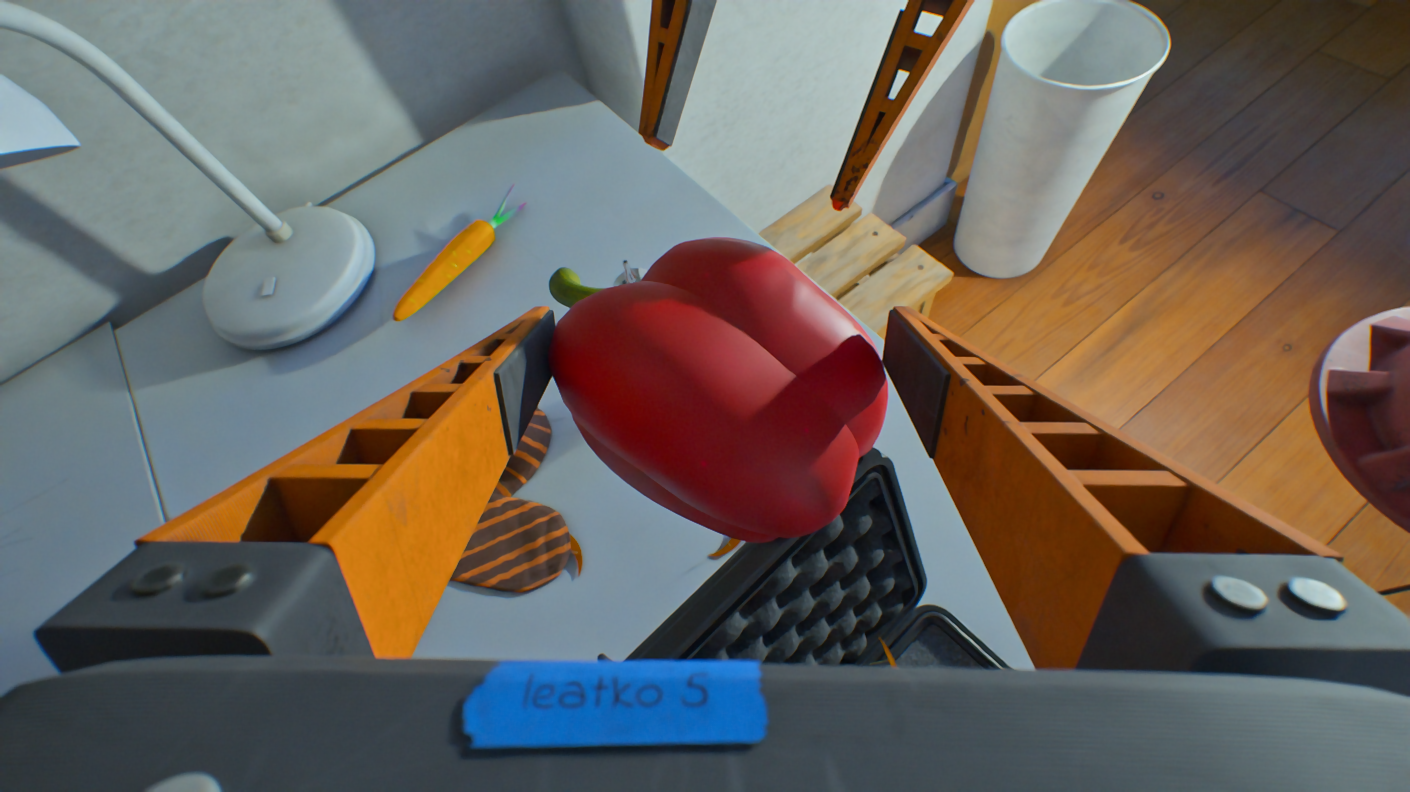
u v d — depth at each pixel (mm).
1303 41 1602
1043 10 1080
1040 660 81
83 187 604
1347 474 423
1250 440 1157
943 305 1393
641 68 712
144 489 575
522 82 801
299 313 612
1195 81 1593
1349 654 54
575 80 770
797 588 285
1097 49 1112
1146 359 1262
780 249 897
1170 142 1513
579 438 531
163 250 682
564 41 798
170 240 680
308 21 623
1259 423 1169
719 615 246
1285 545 67
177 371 638
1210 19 1690
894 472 280
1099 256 1392
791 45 827
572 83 767
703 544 472
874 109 143
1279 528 68
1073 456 92
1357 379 438
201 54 591
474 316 613
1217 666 55
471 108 783
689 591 457
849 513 284
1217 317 1282
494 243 657
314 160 714
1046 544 80
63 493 586
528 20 753
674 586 460
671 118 163
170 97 598
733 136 876
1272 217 1373
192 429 599
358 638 73
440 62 725
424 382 109
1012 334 1333
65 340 683
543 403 553
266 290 626
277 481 81
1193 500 77
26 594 541
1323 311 1253
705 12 157
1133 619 63
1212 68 1605
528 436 523
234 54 606
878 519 297
